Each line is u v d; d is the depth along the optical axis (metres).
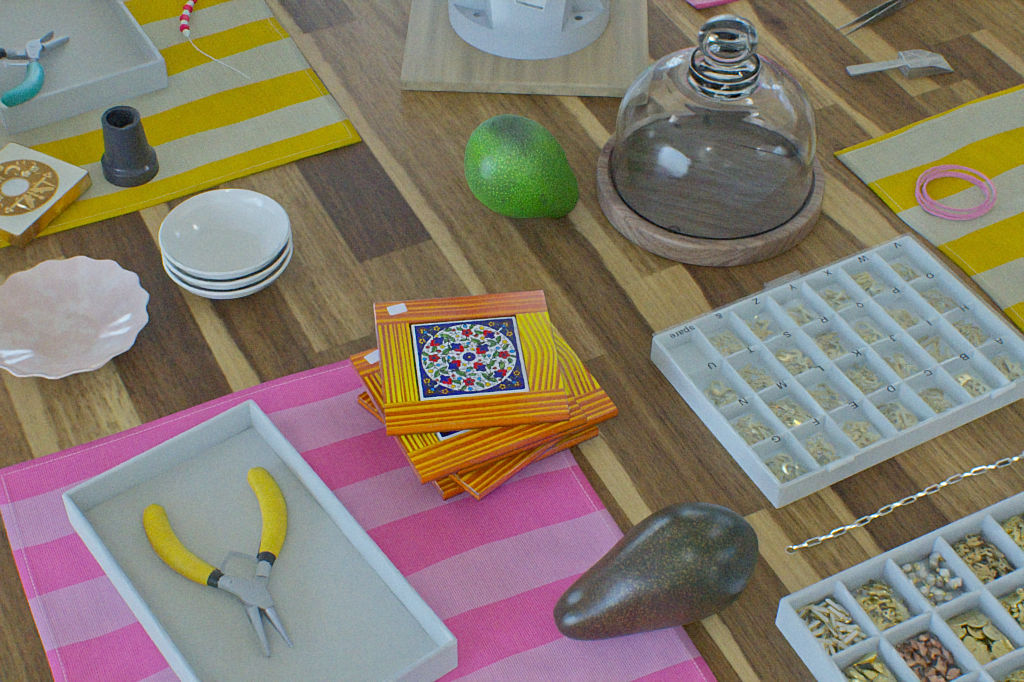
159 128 1.177
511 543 0.914
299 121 1.183
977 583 0.875
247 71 1.226
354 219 1.111
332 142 1.166
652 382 1.006
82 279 1.046
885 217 1.119
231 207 1.070
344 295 1.057
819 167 1.128
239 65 1.230
